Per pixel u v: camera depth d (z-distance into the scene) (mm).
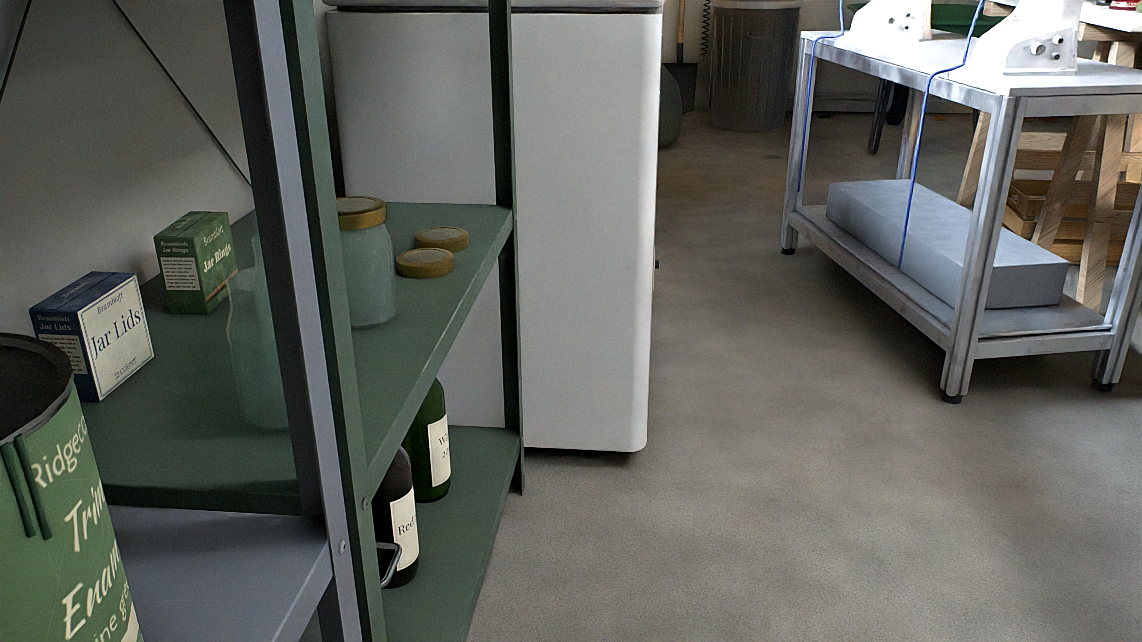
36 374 443
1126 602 1303
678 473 1615
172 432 750
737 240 2820
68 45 926
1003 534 1450
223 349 898
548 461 1652
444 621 1103
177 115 1140
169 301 974
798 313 2284
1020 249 1981
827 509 1513
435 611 1119
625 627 1259
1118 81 1640
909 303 1986
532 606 1299
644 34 1306
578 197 1416
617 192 1407
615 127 1365
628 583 1344
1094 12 2039
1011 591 1325
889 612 1285
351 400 645
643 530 1462
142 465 704
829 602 1305
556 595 1320
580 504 1529
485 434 1511
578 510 1513
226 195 1277
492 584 1342
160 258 954
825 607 1295
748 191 3346
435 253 1114
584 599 1312
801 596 1316
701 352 2076
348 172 1440
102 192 992
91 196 973
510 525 1475
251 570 588
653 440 1719
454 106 1376
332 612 680
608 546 1424
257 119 526
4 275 847
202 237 963
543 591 1328
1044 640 1234
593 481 1592
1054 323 1857
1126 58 2107
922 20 2211
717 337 2152
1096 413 1810
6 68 839
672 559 1395
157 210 1102
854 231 2371
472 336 1537
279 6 519
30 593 404
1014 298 1924
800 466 1635
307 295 556
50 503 409
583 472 1619
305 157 555
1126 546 1421
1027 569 1370
